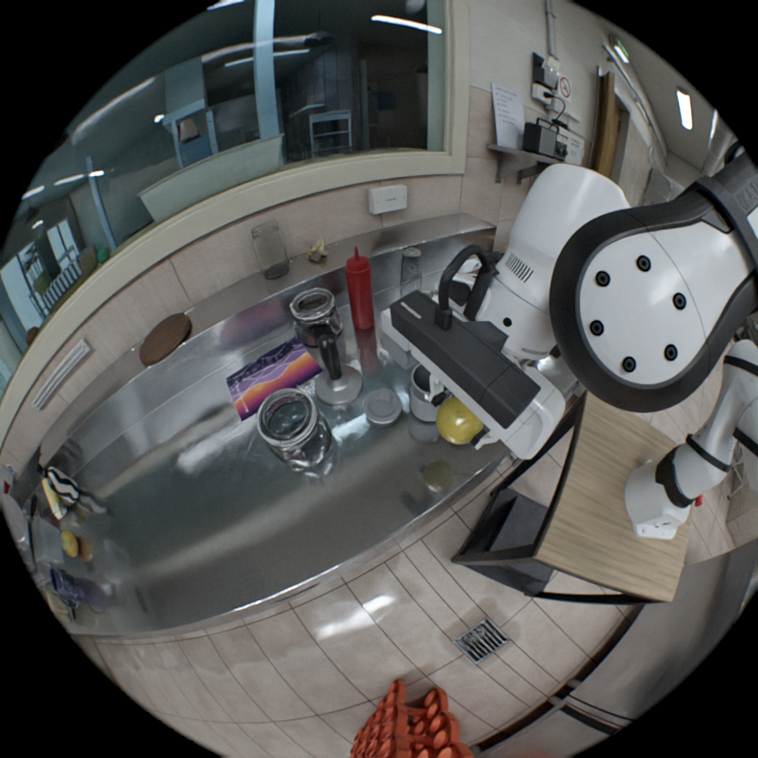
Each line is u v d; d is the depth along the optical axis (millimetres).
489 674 614
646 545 294
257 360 600
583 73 432
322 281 620
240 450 458
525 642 706
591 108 676
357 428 493
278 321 619
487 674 617
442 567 1013
